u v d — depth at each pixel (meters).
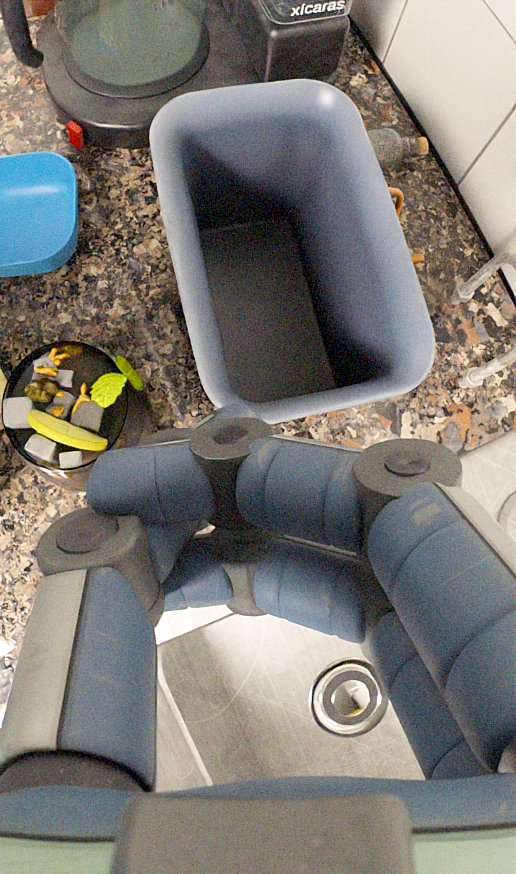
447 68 0.413
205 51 0.436
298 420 0.434
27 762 0.059
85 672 0.071
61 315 0.434
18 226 0.438
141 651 0.080
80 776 0.057
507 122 0.379
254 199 0.421
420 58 0.438
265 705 0.558
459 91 0.414
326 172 0.362
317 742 0.555
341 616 0.099
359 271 0.347
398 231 0.313
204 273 0.320
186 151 0.349
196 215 0.425
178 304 0.442
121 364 0.319
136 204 0.454
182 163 0.349
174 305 0.442
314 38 0.390
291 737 0.554
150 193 0.456
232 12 0.429
